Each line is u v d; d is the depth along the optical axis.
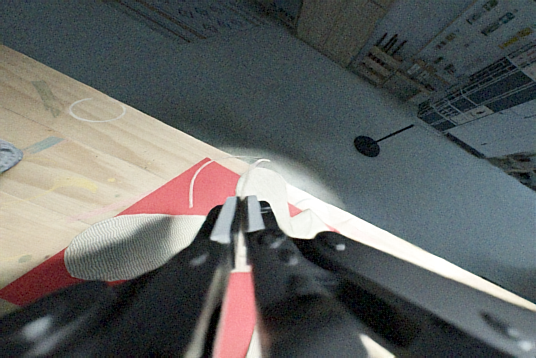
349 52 1.814
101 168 0.150
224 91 1.160
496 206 1.809
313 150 1.208
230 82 1.220
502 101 0.652
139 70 0.994
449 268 0.244
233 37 1.489
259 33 1.680
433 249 1.188
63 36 0.920
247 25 1.659
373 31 1.696
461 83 0.743
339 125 1.458
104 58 0.948
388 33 1.683
